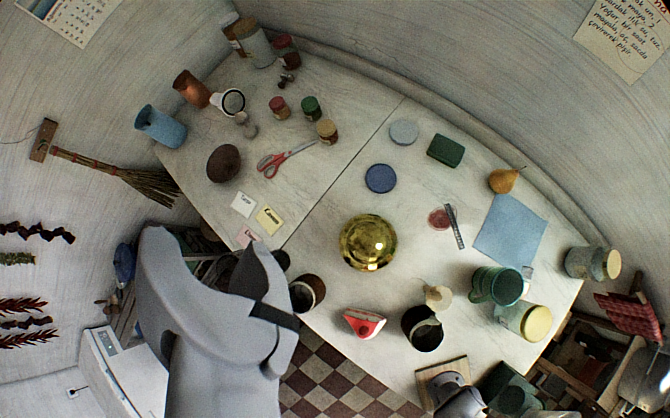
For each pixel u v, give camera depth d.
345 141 0.579
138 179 0.731
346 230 0.438
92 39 0.299
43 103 0.268
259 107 0.660
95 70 0.375
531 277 0.422
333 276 0.527
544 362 0.681
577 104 0.216
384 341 0.476
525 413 0.240
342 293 0.516
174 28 0.505
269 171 0.608
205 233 1.201
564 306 0.380
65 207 0.508
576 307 0.683
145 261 0.090
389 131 0.550
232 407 0.065
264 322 0.108
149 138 0.730
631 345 0.270
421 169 0.527
